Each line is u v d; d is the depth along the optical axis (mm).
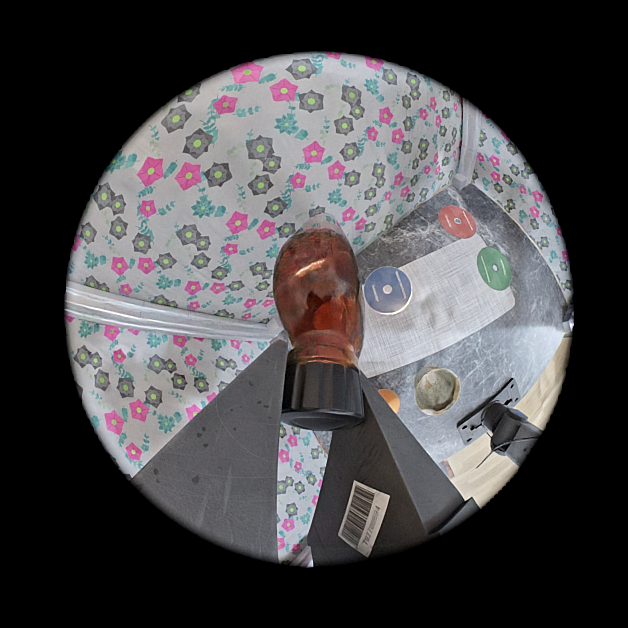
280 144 129
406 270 346
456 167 244
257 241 243
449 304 287
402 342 326
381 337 350
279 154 140
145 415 109
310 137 134
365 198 267
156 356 184
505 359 191
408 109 101
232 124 79
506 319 204
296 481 222
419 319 316
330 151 163
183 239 164
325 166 183
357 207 283
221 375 289
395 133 149
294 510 153
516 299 191
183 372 218
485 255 245
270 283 348
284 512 140
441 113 93
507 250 208
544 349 115
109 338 106
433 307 305
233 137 95
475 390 219
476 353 237
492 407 168
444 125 121
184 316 250
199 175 113
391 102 91
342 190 234
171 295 216
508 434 79
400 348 326
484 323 236
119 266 108
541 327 131
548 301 118
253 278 308
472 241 266
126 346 134
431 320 303
